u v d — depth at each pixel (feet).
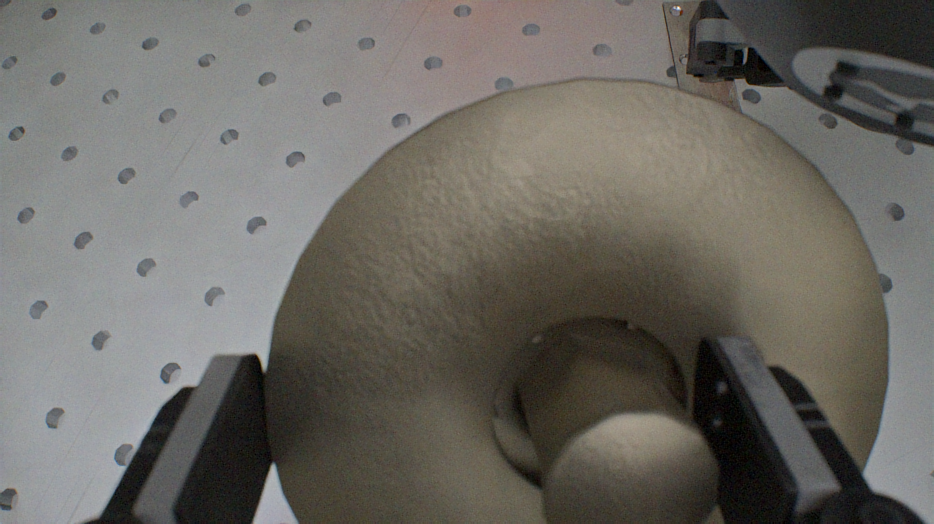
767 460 0.294
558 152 0.365
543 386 0.383
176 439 0.316
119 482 0.311
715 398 0.361
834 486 0.273
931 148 1.385
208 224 1.412
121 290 1.364
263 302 1.335
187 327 1.323
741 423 0.324
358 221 0.369
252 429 0.371
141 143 1.507
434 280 0.378
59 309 1.356
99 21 1.670
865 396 0.406
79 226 1.431
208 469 0.307
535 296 0.382
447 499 0.408
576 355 0.379
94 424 1.256
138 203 1.444
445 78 1.524
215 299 1.387
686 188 0.372
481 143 0.363
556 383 0.373
